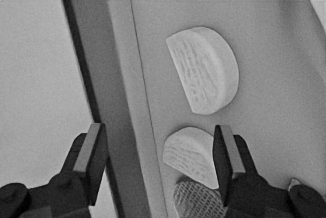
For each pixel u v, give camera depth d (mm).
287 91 189
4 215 97
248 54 199
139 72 286
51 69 172
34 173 177
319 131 183
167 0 233
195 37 201
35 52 163
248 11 187
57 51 172
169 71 263
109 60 259
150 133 314
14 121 163
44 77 170
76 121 190
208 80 206
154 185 335
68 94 182
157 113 300
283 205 109
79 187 108
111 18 252
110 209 226
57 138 183
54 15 167
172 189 334
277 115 200
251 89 208
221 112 236
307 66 174
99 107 261
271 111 203
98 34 247
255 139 222
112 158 283
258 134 218
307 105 182
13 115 162
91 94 258
